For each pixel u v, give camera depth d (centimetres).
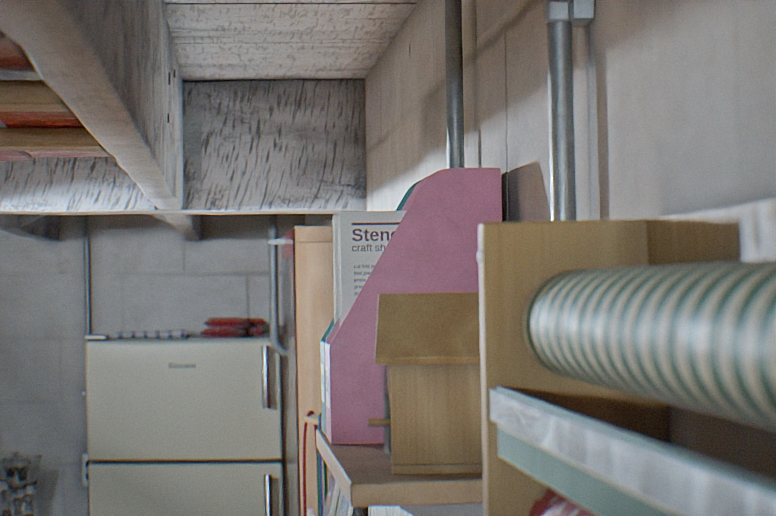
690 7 108.4
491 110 188.8
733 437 98.6
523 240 113.1
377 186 327.6
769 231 88.1
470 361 139.2
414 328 141.9
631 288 85.5
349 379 167.6
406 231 169.8
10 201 345.0
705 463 62.2
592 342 90.3
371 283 168.9
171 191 284.8
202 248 611.1
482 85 195.3
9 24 97.6
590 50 138.1
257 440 541.1
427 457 139.9
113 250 607.5
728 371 65.9
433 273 169.6
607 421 112.3
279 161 351.6
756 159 94.9
